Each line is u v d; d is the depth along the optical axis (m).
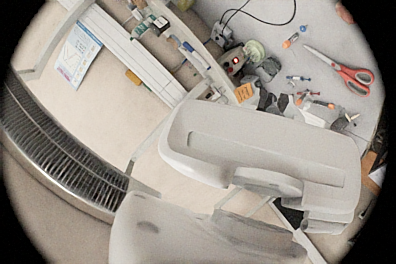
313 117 0.349
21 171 0.420
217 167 0.072
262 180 0.060
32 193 0.436
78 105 0.484
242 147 0.088
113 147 0.631
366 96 0.103
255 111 0.100
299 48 0.219
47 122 0.197
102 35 0.348
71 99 0.458
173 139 0.098
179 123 0.109
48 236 0.347
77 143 0.264
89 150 0.280
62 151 0.206
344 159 0.053
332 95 0.214
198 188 0.928
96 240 0.684
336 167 0.054
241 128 0.094
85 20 0.286
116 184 0.314
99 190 0.255
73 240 0.509
